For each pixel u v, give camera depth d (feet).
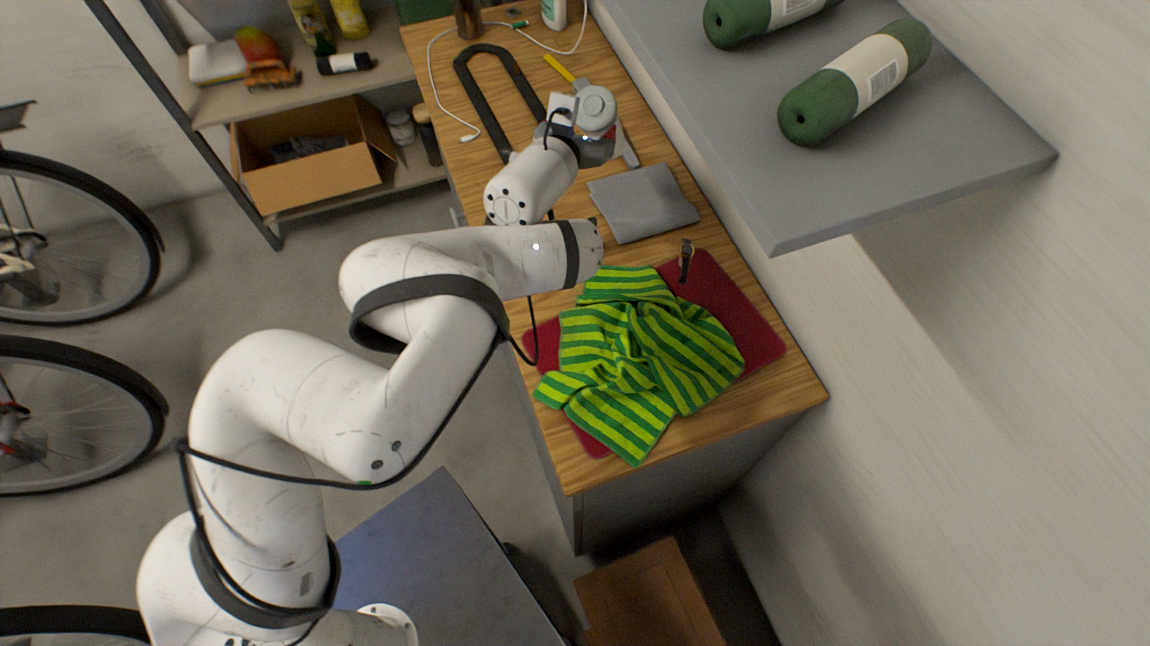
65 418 6.168
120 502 5.739
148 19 5.805
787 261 3.126
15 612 3.576
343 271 1.614
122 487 5.810
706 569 5.423
